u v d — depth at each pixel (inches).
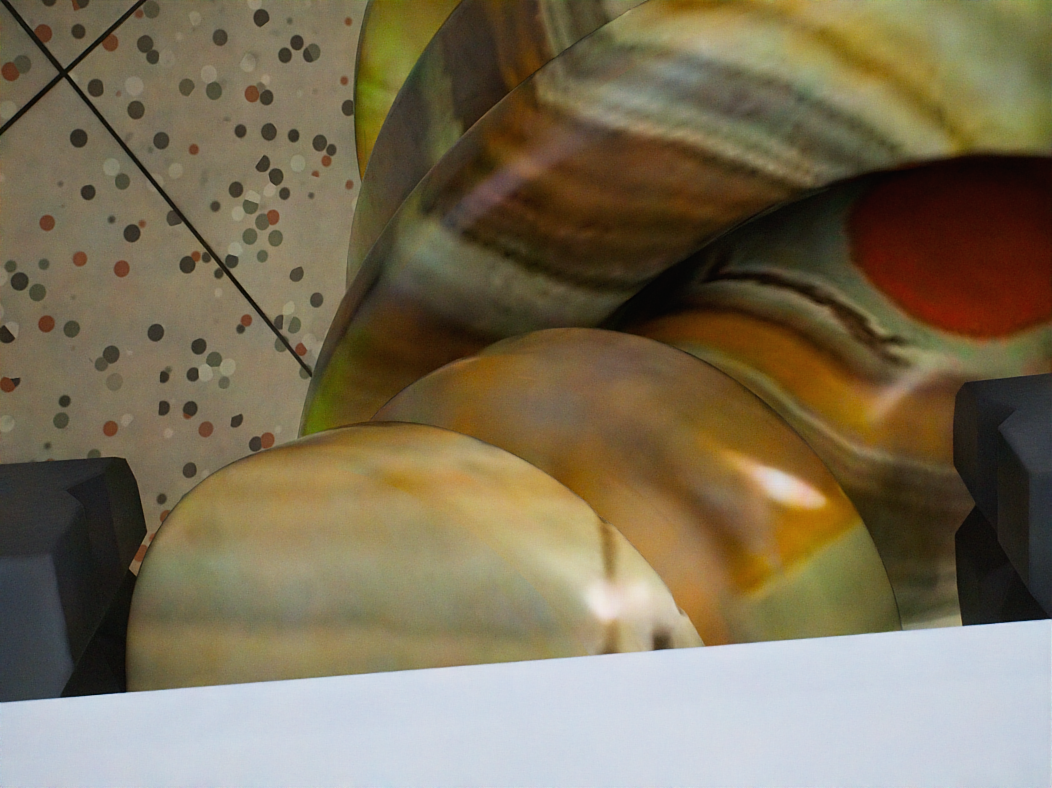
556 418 3.66
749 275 4.54
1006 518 3.60
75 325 48.33
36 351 47.76
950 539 4.21
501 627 3.09
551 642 3.03
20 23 45.97
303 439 3.43
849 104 4.06
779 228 4.71
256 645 3.51
